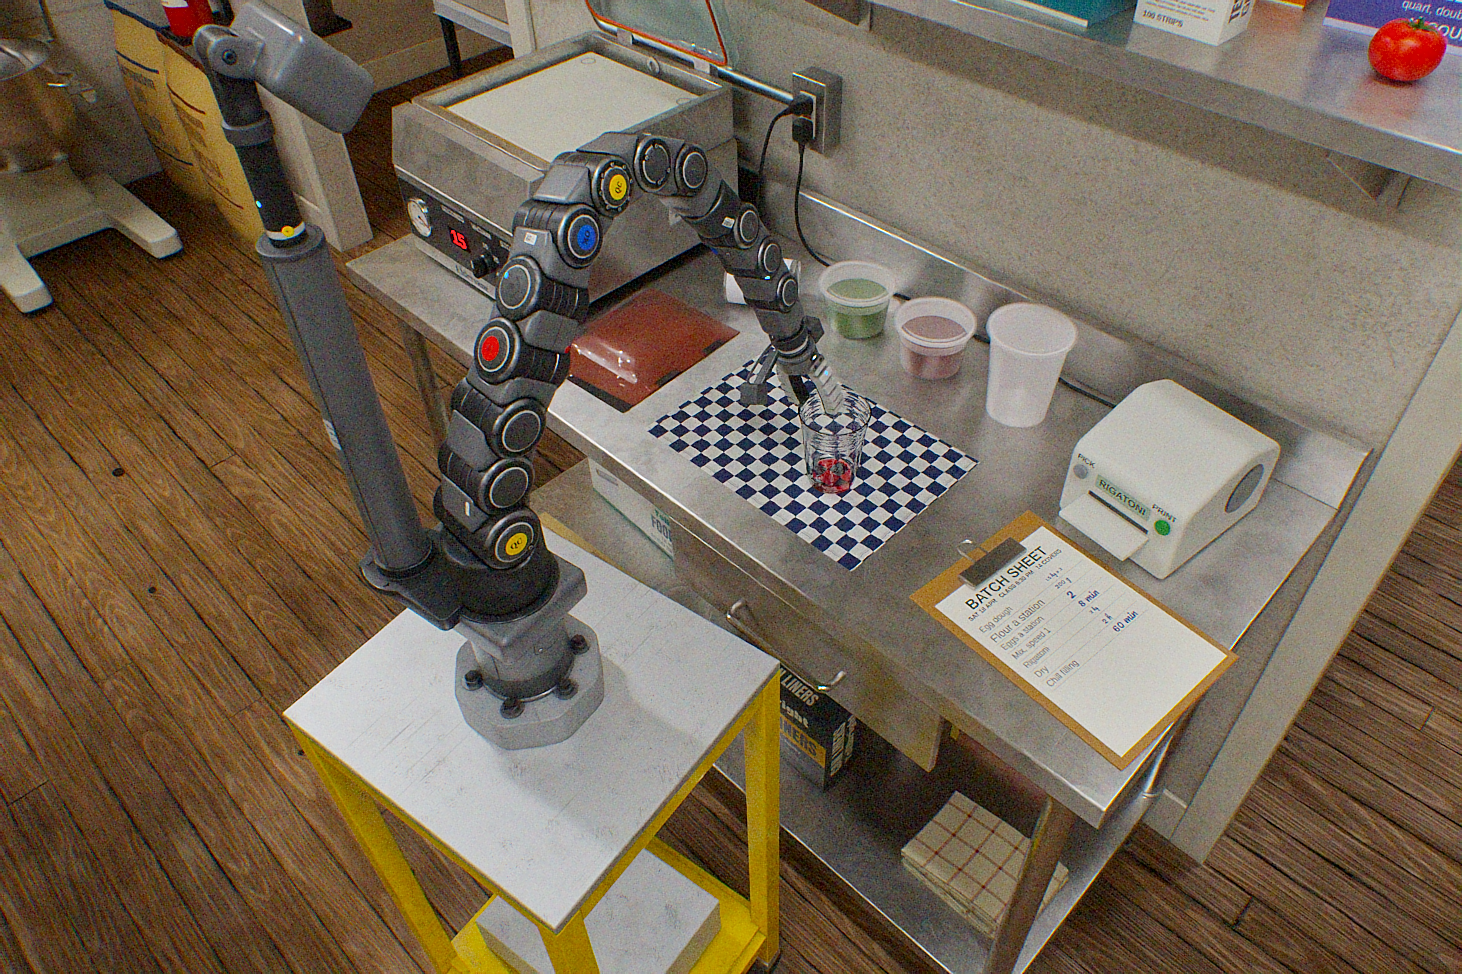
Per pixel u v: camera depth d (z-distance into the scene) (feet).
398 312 5.783
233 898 6.387
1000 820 5.787
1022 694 3.811
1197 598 4.114
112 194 12.150
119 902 6.380
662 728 3.736
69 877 6.501
